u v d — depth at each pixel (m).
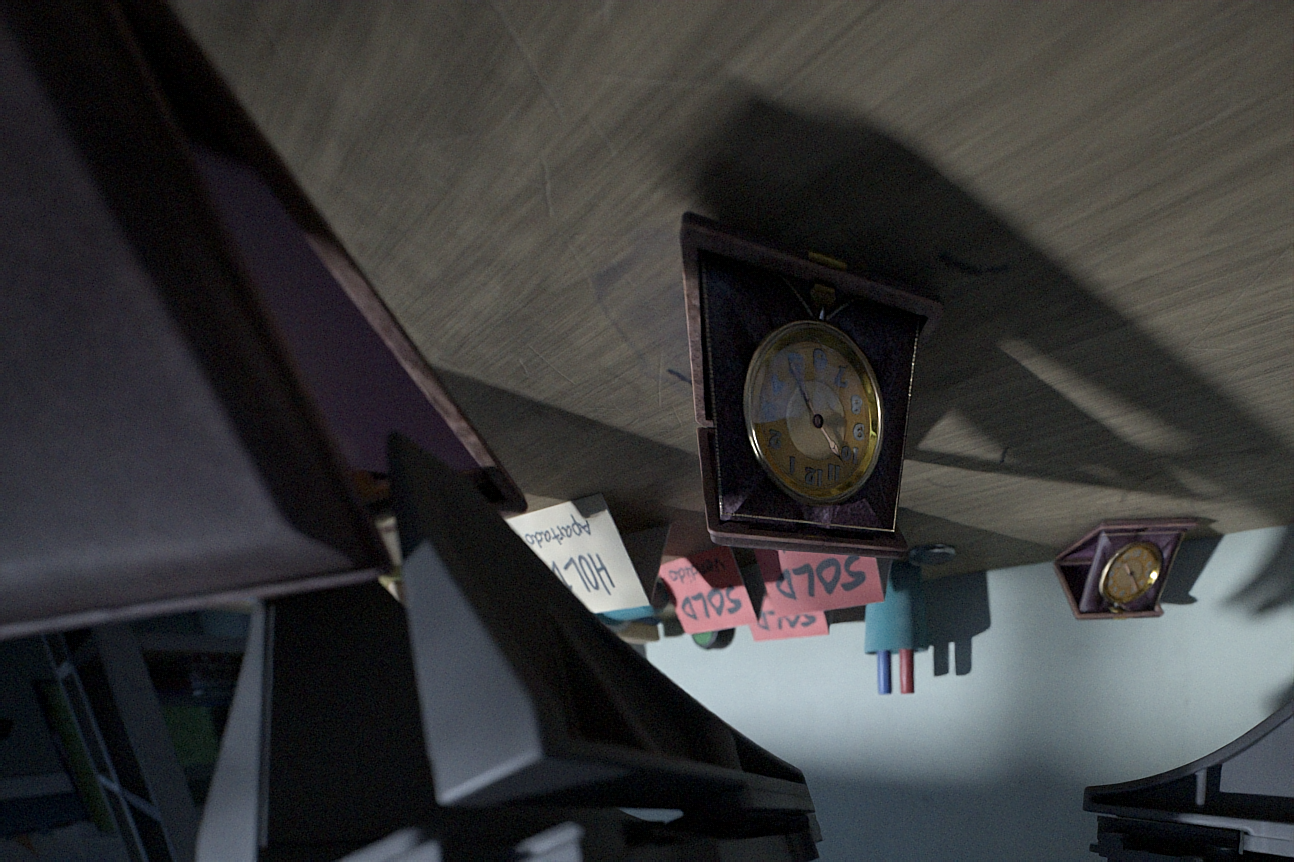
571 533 0.283
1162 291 0.139
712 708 0.696
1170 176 0.107
